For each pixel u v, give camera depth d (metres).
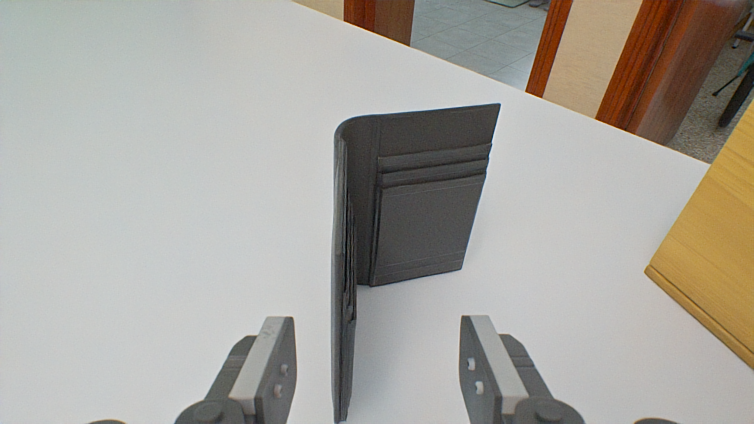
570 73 1.496
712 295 0.254
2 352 0.230
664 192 0.359
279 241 0.298
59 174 0.338
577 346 0.250
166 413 0.212
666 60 1.410
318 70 0.490
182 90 0.443
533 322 0.260
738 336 0.246
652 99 1.488
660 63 1.425
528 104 0.457
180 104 0.423
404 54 0.534
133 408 0.213
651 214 0.337
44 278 0.266
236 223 0.308
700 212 0.250
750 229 0.229
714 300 0.254
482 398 0.102
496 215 0.328
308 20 0.601
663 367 0.243
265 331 0.117
